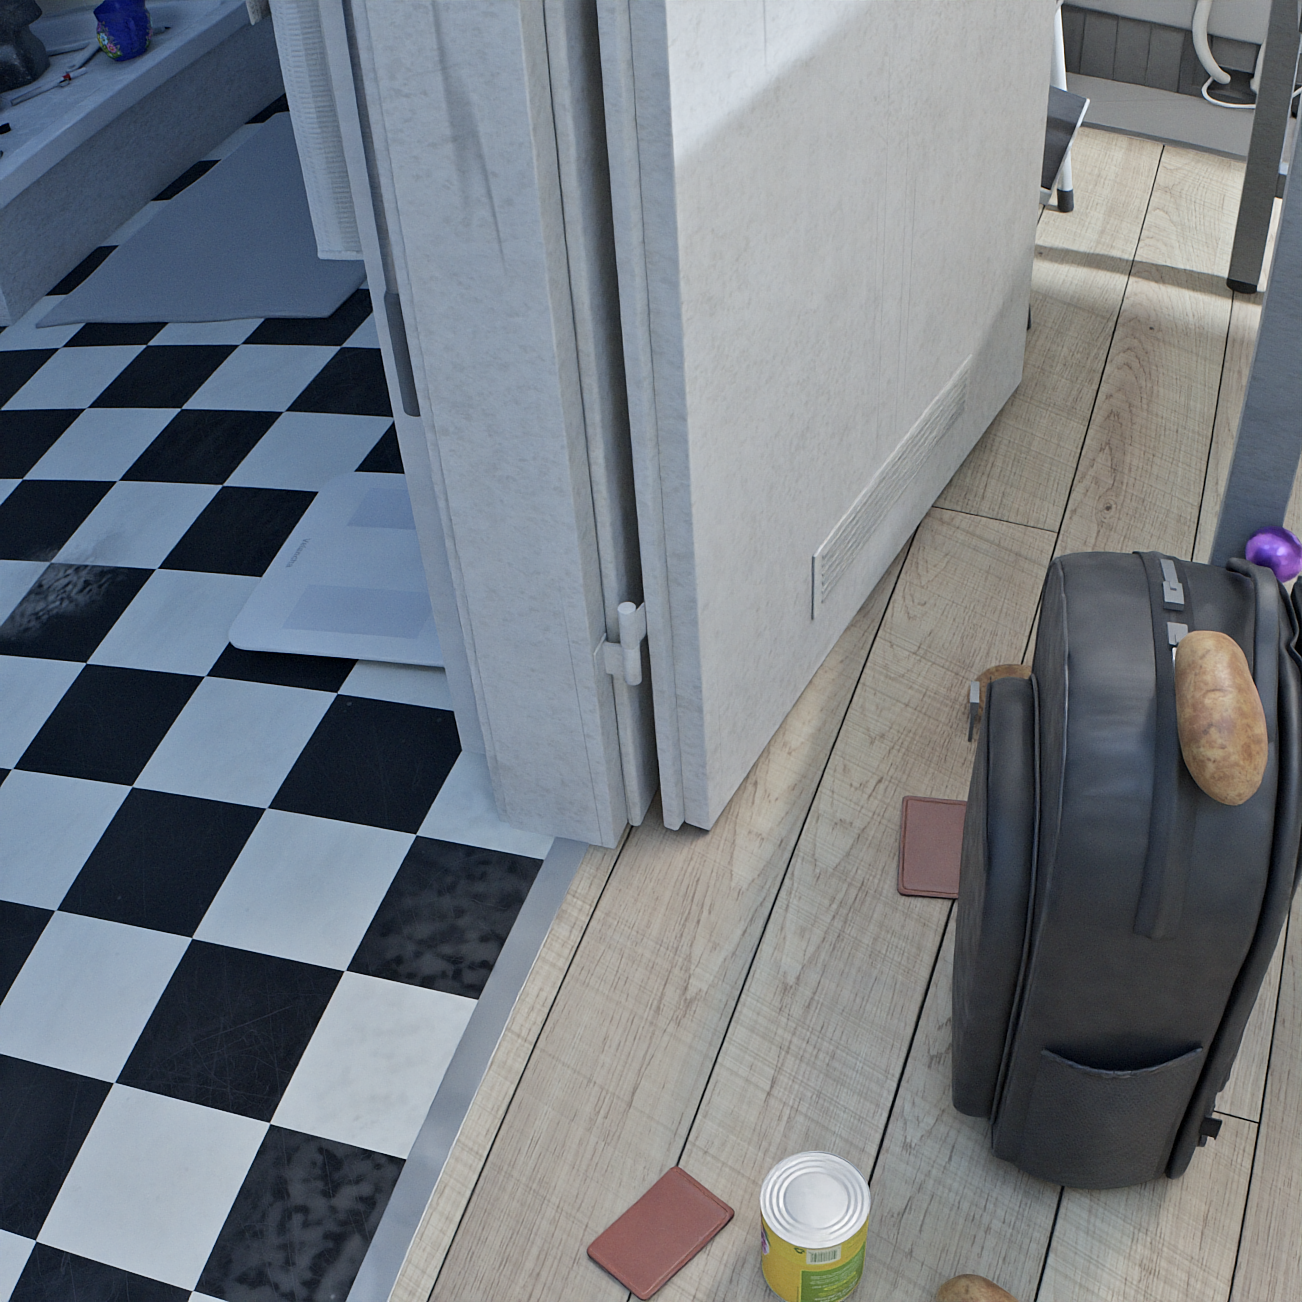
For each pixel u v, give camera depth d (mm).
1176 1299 1247
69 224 1981
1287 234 827
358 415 1777
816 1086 1335
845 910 1413
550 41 766
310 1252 1278
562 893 1425
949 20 1080
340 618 1566
